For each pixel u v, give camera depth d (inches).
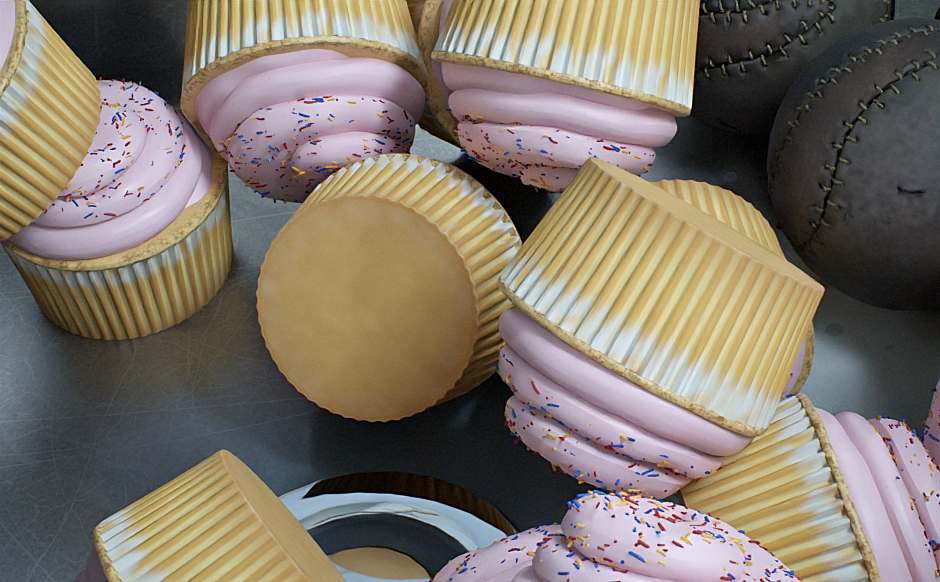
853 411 20.74
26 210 20.42
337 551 20.12
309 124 20.92
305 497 20.67
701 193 20.08
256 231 23.32
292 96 20.96
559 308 16.62
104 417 21.73
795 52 21.73
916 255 19.94
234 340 22.26
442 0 22.13
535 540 17.45
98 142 21.26
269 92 20.94
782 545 17.19
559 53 19.33
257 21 20.93
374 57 21.22
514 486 20.54
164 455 21.30
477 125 20.05
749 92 22.03
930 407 20.67
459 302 19.70
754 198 22.84
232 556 17.29
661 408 16.46
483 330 19.91
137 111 21.85
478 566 17.38
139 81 24.44
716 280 16.38
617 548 14.40
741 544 15.11
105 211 21.24
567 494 20.41
